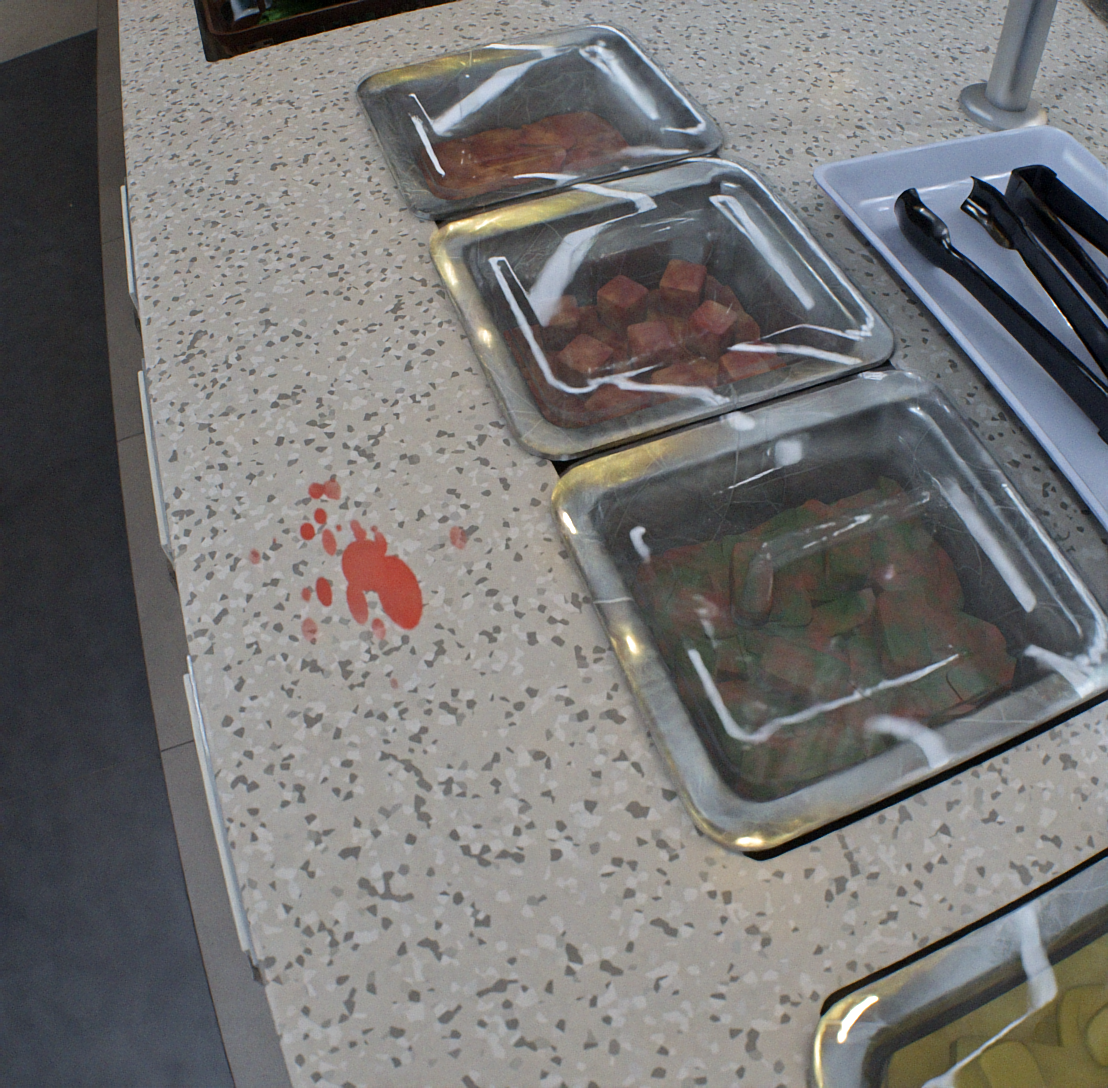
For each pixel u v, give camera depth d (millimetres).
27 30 2618
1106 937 300
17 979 1095
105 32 2530
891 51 568
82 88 2333
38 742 1286
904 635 356
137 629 1388
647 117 552
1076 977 293
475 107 580
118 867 1185
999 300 404
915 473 406
